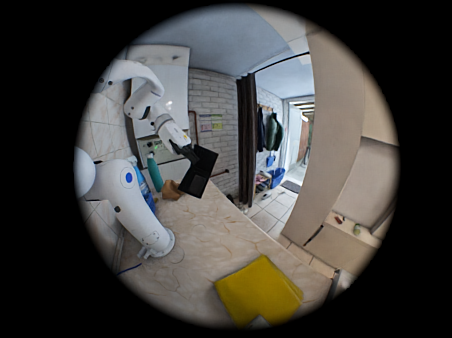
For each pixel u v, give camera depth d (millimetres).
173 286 102
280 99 1764
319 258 549
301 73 734
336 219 510
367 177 330
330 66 243
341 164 414
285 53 476
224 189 1538
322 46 193
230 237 276
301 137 3238
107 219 129
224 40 375
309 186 649
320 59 262
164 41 233
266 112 1606
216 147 1237
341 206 532
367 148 307
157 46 238
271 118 1611
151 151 551
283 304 66
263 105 1480
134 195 138
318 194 589
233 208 408
